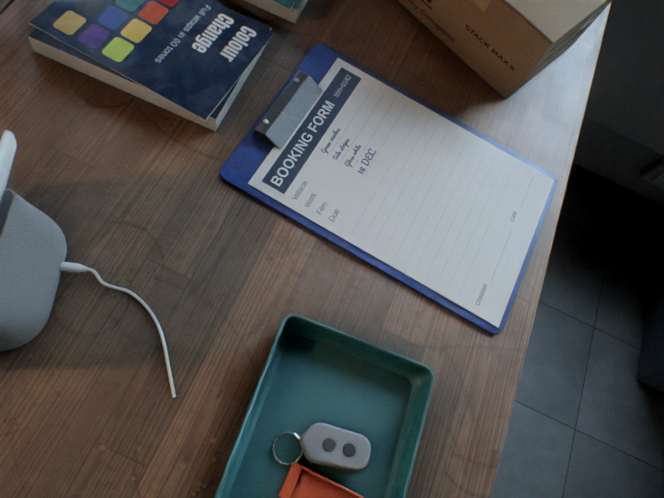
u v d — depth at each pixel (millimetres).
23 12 575
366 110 609
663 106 1331
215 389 465
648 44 1215
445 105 641
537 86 683
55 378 443
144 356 464
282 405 467
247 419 437
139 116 554
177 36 573
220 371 471
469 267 556
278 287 512
